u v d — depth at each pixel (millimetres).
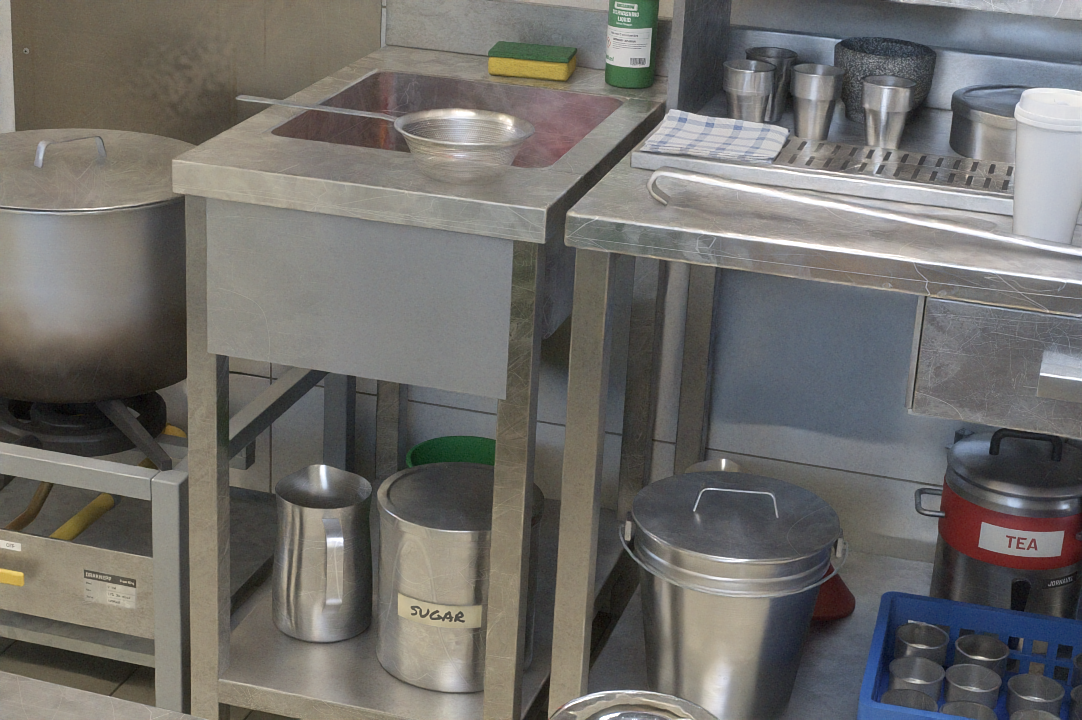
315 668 2547
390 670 2536
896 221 2189
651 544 2390
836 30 2738
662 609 2413
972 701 2358
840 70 2493
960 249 2104
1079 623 2504
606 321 2209
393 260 2250
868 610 2769
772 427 2955
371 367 2302
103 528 3000
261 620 2657
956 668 2436
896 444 2908
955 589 2678
